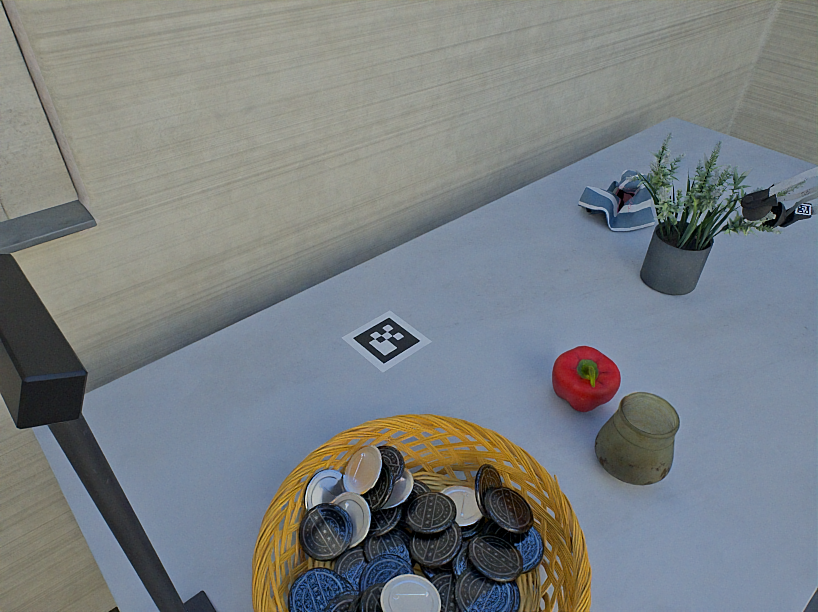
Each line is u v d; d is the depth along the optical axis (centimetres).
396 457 63.8
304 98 94.5
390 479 60.3
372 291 95.4
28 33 67.9
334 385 79.6
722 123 203.5
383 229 121.9
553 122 140.6
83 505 65.4
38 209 81.2
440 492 63.8
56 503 104.1
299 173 101.3
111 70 74.8
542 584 59.4
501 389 79.5
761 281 99.0
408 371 81.8
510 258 103.0
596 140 157.0
